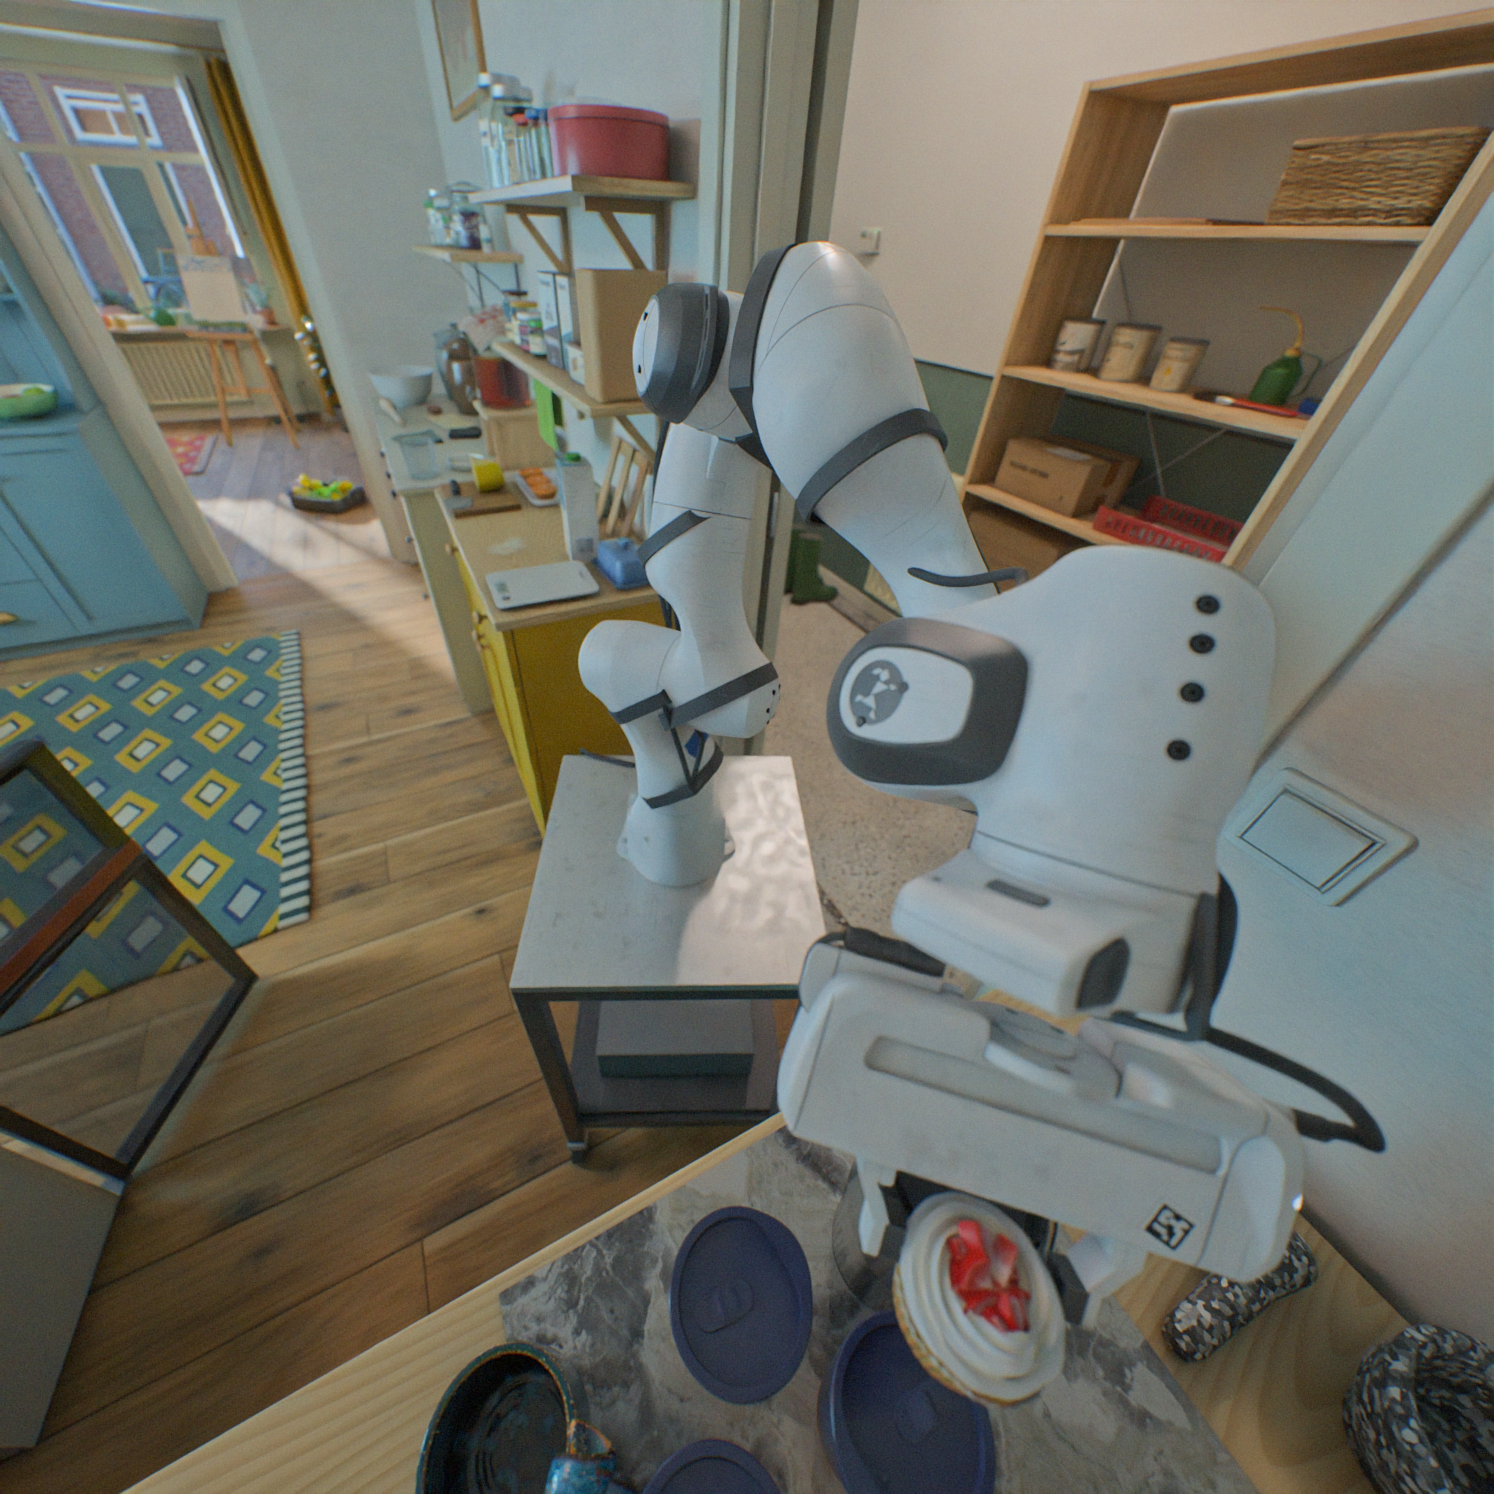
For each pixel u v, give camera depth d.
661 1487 0.294
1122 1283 0.245
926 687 0.264
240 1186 1.185
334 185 2.418
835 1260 0.454
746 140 0.830
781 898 0.876
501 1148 1.248
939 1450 0.310
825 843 1.911
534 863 1.814
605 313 0.990
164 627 2.726
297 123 2.282
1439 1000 0.407
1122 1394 0.408
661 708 0.690
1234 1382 0.416
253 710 2.327
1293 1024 0.491
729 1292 0.352
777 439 0.389
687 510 0.602
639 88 1.001
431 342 2.856
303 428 5.553
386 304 2.703
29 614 2.462
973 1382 0.227
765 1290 0.355
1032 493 1.844
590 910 0.851
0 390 2.268
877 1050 0.251
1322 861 0.434
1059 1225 0.478
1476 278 0.310
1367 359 1.138
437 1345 0.418
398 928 1.631
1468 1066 0.402
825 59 0.836
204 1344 1.017
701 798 0.803
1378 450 0.357
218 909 1.652
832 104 0.864
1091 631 0.230
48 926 1.003
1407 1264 0.464
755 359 0.407
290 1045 1.391
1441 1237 0.440
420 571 3.326
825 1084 0.250
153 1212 1.150
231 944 1.569
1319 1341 0.433
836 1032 0.250
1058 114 1.759
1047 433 2.010
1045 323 1.739
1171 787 0.212
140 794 1.971
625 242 1.026
